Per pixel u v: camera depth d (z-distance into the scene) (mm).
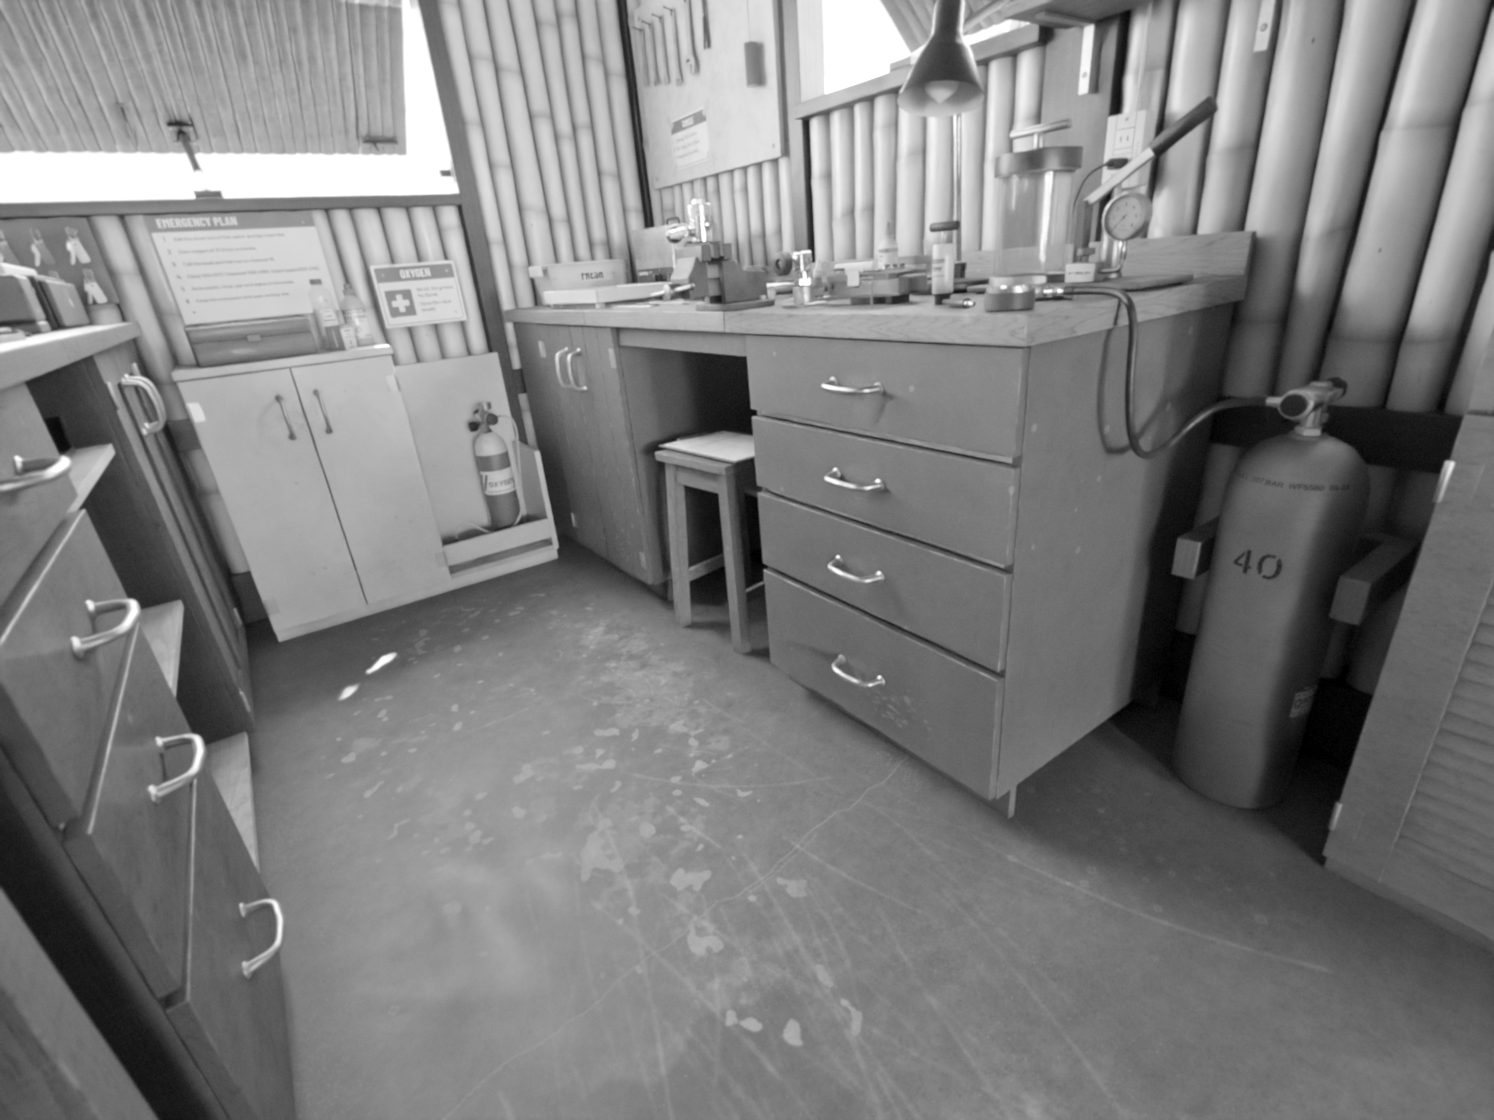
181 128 2243
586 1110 894
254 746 1686
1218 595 1184
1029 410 971
